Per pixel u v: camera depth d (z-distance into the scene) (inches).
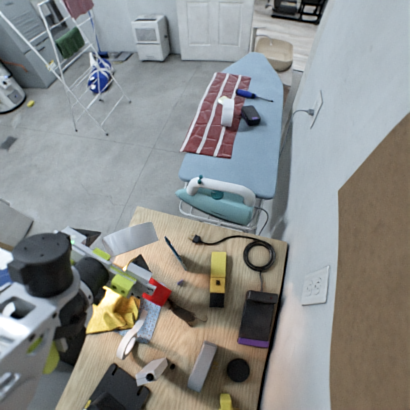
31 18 89.17
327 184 18.34
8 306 22.49
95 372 19.33
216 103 39.86
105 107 93.77
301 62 111.76
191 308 22.88
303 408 11.48
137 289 13.81
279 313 22.18
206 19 90.21
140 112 90.47
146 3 93.33
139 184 72.76
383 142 9.97
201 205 29.02
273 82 43.67
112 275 12.67
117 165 76.93
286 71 70.56
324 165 19.94
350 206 12.65
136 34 97.79
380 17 12.87
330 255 14.61
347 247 11.84
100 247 62.44
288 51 74.99
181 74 104.25
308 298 15.71
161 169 75.43
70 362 46.70
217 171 32.48
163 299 20.69
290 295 20.67
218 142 35.05
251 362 19.76
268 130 36.41
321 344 11.74
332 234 15.19
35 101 101.54
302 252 20.96
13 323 6.46
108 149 80.87
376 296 8.10
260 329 20.75
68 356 47.35
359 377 7.81
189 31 96.36
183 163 33.35
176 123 86.17
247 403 17.86
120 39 113.85
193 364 19.87
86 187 72.84
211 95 40.90
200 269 25.02
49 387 36.66
